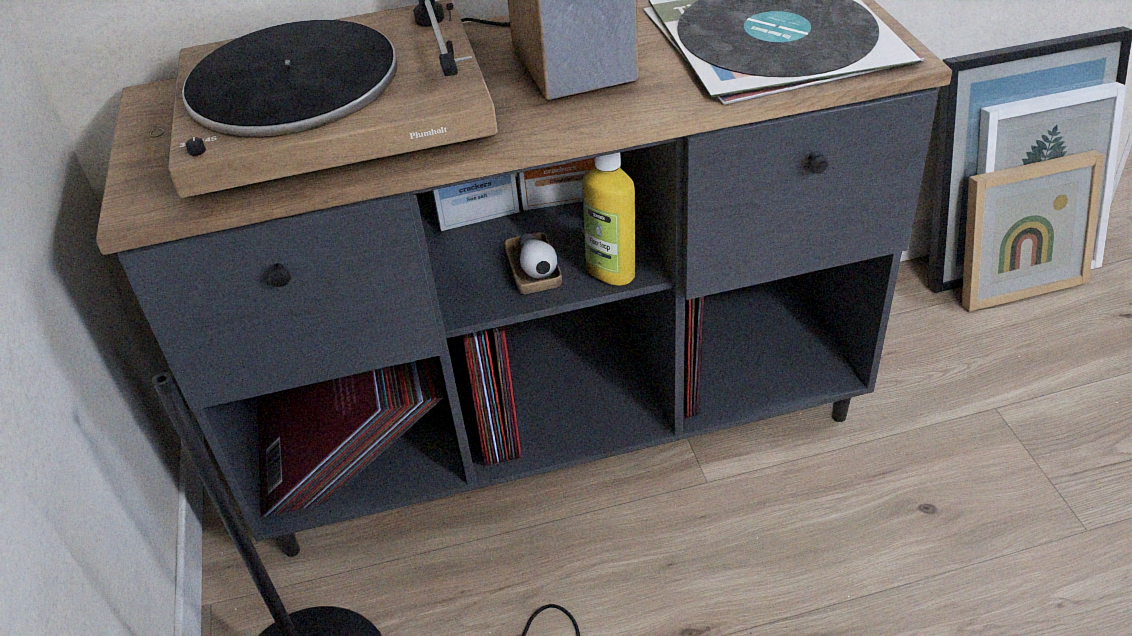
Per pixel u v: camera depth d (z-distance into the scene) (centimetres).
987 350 206.4
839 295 189.3
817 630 163.3
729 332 199.3
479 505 186.9
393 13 151.4
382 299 141.5
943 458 187.0
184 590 166.6
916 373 203.2
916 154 148.2
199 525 185.3
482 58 151.7
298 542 183.5
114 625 135.4
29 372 126.2
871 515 178.9
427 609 171.4
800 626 164.0
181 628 160.5
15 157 136.8
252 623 171.6
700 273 153.3
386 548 181.2
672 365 170.6
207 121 129.0
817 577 170.5
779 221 150.3
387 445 169.1
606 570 174.7
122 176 135.1
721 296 207.2
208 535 185.9
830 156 144.4
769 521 179.7
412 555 179.7
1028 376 200.3
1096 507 176.3
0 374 117.4
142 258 127.4
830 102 138.7
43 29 149.9
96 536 136.5
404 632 168.4
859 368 187.5
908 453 188.5
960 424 192.6
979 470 184.3
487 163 131.6
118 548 144.0
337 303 140.0
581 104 139.9
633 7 134.7
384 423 165.4
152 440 172.8
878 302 173.5
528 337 202.3
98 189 169.6
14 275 128.0
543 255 156.3
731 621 165.7
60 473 129.0
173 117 134.0
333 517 172.8
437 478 177.5
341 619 168.6
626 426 183.3
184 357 139.5
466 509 186.4
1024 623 161.1
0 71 137.6
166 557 165.6
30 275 133.5
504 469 178.0
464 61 138.6
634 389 189.9
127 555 147.1
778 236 152.3
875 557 172.5
